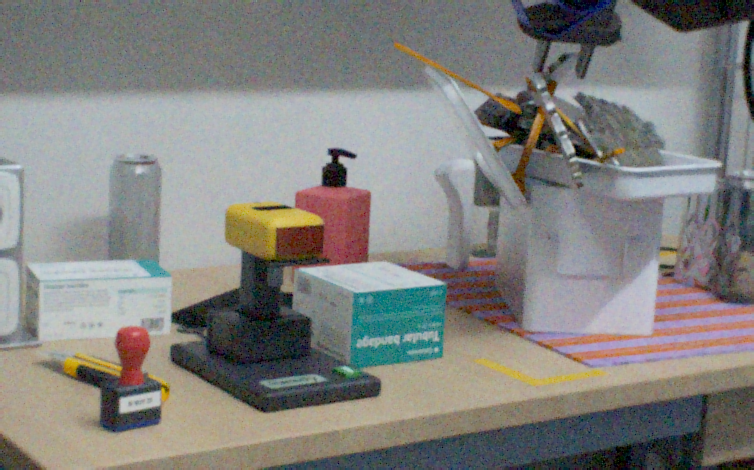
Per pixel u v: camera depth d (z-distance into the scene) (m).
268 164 2.183
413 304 1.702
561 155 1.822
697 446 1.827
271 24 2.145
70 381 1.575
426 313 1.714
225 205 2.155
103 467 1.338
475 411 1.565
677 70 2.597
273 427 1.462
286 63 2.170
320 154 2.228
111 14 2.009
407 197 2.329
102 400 1.432
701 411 1.811
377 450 1.552
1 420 1.441
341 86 2.228
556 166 1.835
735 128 2.701
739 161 2.721
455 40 2.327
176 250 2.125
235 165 2.153
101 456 1.358
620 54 2.519
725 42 2.555
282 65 2.167
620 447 2.604
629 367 1.739
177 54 2.073
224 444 1.407
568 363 1.742
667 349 1.810
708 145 2.588
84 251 2.048
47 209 2.008
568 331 1.856
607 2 1.554
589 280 1.847
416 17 2.280
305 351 1.637
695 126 2.645
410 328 1.706
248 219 1.579
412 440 1.526
